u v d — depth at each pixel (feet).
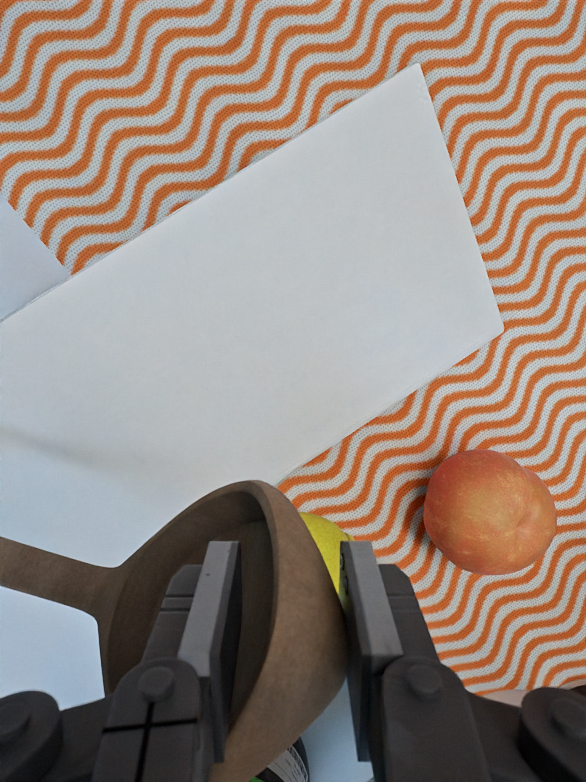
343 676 0.326
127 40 1.120
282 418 0.868
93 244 1.142
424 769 0.206
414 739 0.219
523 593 1.320
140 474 0.827
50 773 0.221
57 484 0.790
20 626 1.188
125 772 0.205
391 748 0.215
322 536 1.064
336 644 0.325
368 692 0.276
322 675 0.314
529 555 1.056
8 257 1.127
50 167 1.121
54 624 1.196
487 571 1.080
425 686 0.239
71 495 0.804
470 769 0.206
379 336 0.865
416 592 1.287
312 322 0.818
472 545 1.053
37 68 1.104
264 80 1.157
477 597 1.307
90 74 1.116
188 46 1.134
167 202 1.153
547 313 1.272
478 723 0.245
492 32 1.207
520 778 0.219
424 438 1.260
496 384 1.271
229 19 1.140
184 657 0.269
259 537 0.474
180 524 0.526
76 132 1.122
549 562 1.322
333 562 1.042
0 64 1.095
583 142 1.251
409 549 1.277
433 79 1.199
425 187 0.789
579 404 1.299
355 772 1.307
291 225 0.749
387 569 0.365
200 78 1.142
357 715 0.290
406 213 0.796
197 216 0.705
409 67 0.716
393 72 1.188
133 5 1.116
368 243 0.796
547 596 1.328
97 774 0.204
